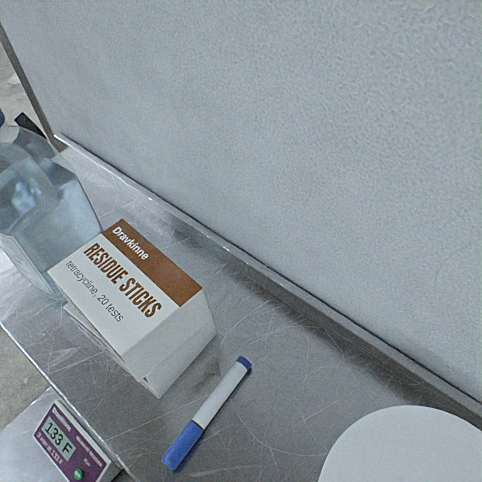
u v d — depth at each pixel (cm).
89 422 50.0
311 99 34.5
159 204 65.1
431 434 31.7
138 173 67.2
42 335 57.6
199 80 42.6
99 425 49.6
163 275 46.6
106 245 49.9
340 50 29.9
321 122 35.3
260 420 48.3
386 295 43.9
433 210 33.1
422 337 44.1
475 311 36.7
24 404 199.7
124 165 69.0
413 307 42.1
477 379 42.2
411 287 40.5
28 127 262.9
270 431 47.5
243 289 58.9
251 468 45.4
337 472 30.8
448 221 32.8
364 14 27.1
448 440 31.3
